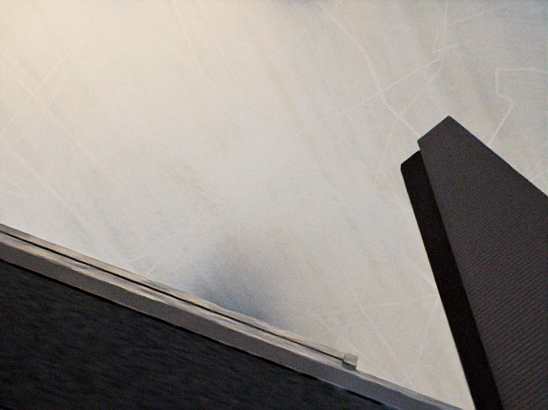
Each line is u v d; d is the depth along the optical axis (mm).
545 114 154
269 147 162
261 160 163
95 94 161
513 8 147
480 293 57
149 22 155
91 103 162
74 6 155
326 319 176
